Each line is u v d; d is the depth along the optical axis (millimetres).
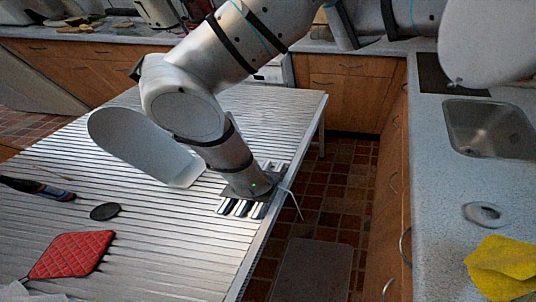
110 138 520
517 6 108
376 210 1124
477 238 419
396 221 703
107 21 1453
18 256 575
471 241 415
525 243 293
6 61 1554
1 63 1582
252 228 614
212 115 334
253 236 600
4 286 518
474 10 124
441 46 155
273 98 1089
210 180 733
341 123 1708
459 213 456
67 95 1850
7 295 504
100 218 628
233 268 541
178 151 723
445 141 610
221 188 712
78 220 635
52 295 492
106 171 765
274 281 1158
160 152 660
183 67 331
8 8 1311
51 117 2207
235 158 467
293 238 1312
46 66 1606
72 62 1528
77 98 1923
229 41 305
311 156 1794
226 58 324
